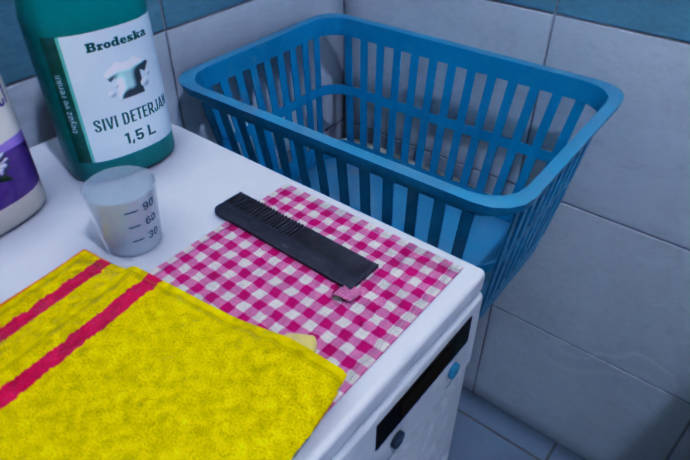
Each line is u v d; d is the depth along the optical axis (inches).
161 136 25.24
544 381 49.15
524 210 23.58
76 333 17.22
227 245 21.33
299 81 42.70
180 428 14.75
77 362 16.39
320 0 41.09
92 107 22.52
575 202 39.14
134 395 15.50
